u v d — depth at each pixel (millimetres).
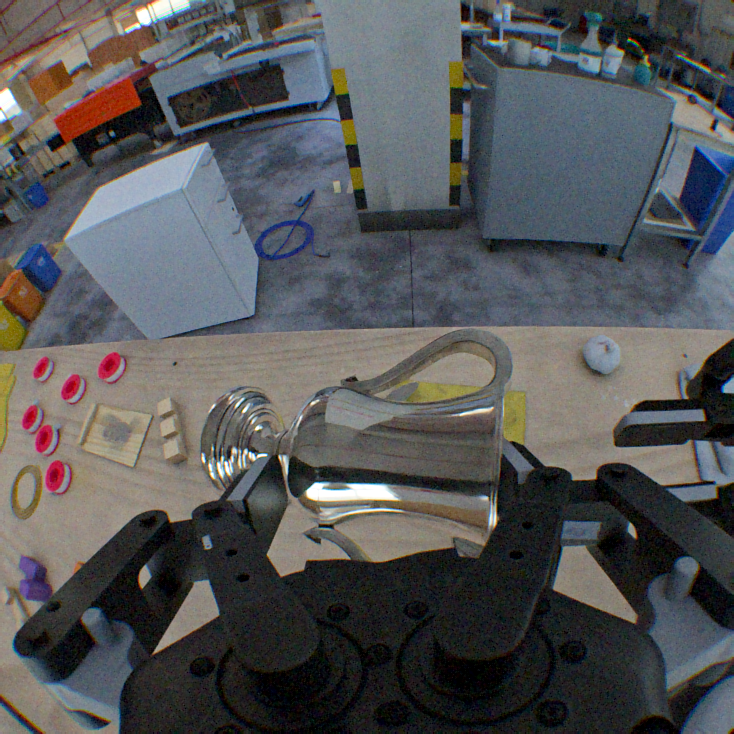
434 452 118
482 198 1430
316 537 137
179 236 1181
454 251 1673
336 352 479
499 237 1505
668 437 112
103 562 62
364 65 1084
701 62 3175
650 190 1141
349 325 1520
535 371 424
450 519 113
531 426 389
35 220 3254
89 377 528
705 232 1224
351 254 1752
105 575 58
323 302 1608
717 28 2315
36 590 308
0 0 1814
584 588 285
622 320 1344
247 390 173
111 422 466
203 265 1318
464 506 108
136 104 2686
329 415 136
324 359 476
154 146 3426
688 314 1302
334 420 134
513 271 1562
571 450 365
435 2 834
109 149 4025
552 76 852
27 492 423
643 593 53
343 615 51
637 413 113
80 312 1918
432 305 1516
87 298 1981
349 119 1292
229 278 1405
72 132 2794
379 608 52
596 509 75
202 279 1377
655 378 388
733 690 119
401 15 894
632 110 864
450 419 122
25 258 1994
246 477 111
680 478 316
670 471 324
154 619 66
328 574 62
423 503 117
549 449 371
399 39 980
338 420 134
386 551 343
